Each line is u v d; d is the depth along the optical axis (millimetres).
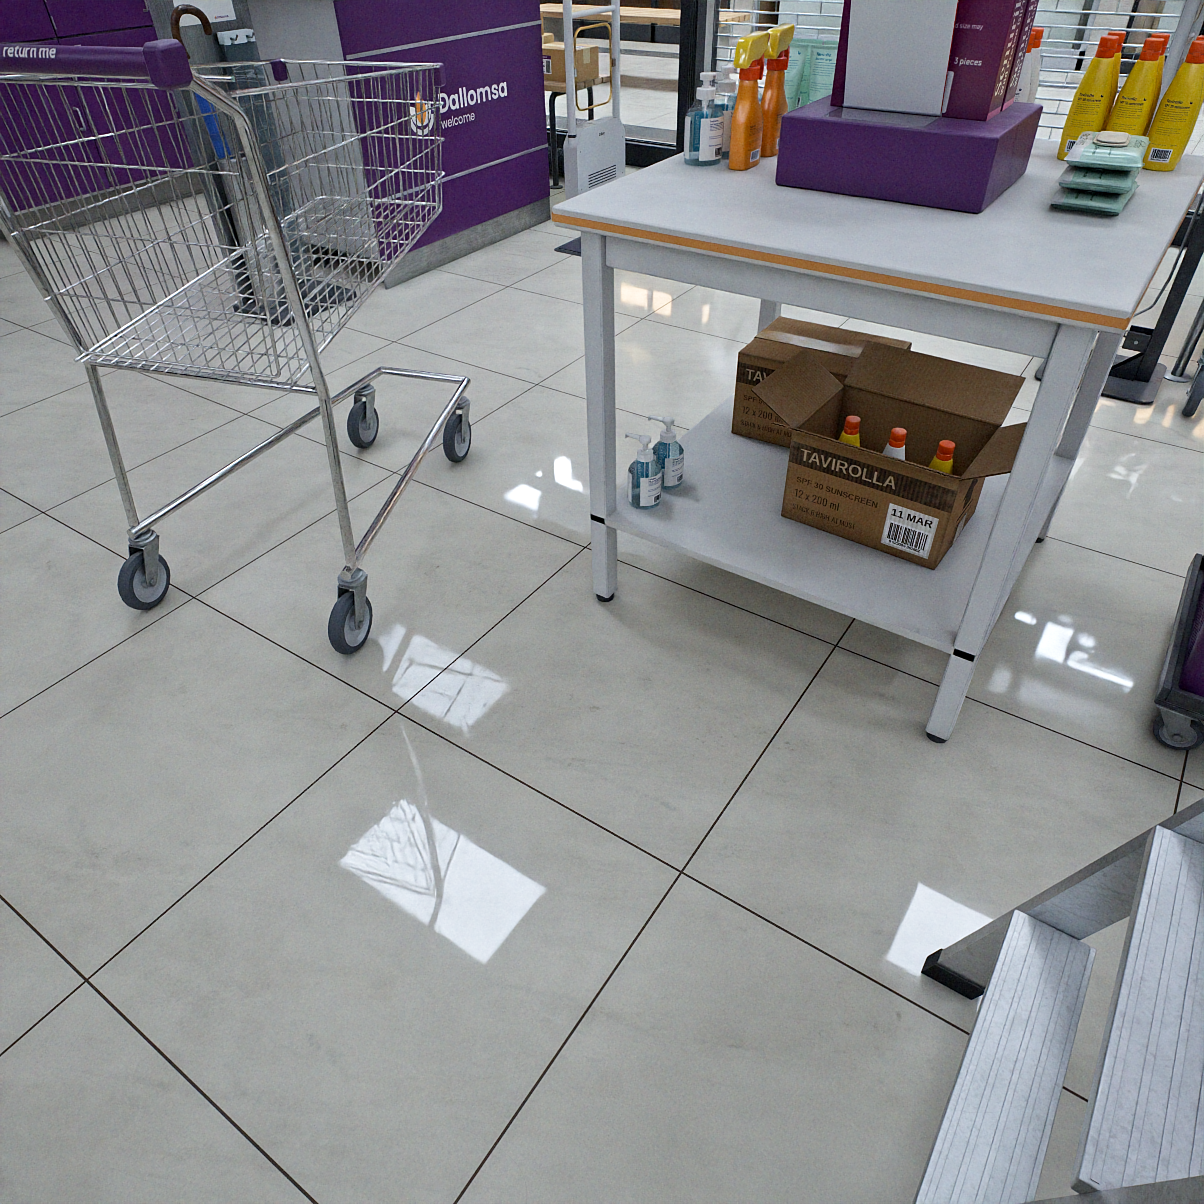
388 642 1702
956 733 1492
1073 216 1201
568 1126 1030
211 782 1441
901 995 1143
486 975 1175
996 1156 806
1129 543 1907
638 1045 1100
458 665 1647
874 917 1230
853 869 1291
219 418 2447
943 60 1194
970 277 1025
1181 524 1959
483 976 1174
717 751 1471
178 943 1220
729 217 1228
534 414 2430
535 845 1334
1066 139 1419
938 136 1189
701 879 1282
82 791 1431
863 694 1568
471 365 2689
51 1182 995
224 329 2951
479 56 3186
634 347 2771
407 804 1398
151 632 1738
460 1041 1108
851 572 1496
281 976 1180
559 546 1939
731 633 1703
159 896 1278
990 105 1211
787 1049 1093
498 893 1271
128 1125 1040
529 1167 997
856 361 1656
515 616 1755
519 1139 1020
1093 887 917
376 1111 1046
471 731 1517
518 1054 1095
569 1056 1092
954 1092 849
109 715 1563
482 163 3388
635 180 1393
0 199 3590
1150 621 1707
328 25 2726
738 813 1372
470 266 3400
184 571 1894
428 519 2033
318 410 2101
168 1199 980
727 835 1341
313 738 1511
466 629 1727
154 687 1617
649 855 1316
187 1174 999
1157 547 1894
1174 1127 627
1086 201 1202
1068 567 1845
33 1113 1052
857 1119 1030
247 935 1227
